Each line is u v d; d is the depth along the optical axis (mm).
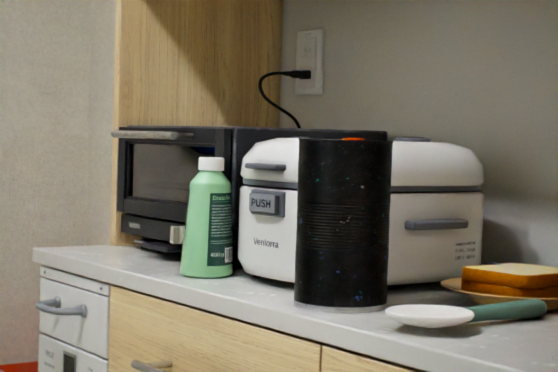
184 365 1328
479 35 1532
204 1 1834
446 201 1329
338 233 1146
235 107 1880
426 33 1621
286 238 1294
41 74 2529
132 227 1714
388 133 1692
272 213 1299
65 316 1618
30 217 2534
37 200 2541
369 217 1151
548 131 1431
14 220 2513
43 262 1674
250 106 1897
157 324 1383
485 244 1524
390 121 1688
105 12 2530
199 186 1397
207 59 1844
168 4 1797
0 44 2471
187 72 1824
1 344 2513
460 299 1269
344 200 1144
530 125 1456
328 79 1816
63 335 1624
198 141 1524
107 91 2522
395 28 1678
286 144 1317
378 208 1158
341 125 1788
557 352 963
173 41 1806
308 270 1163
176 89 1814
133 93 1771
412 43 1646
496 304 1106
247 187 1364
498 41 1503
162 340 1372
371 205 1152
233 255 1511
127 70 1763
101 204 2549
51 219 2563
